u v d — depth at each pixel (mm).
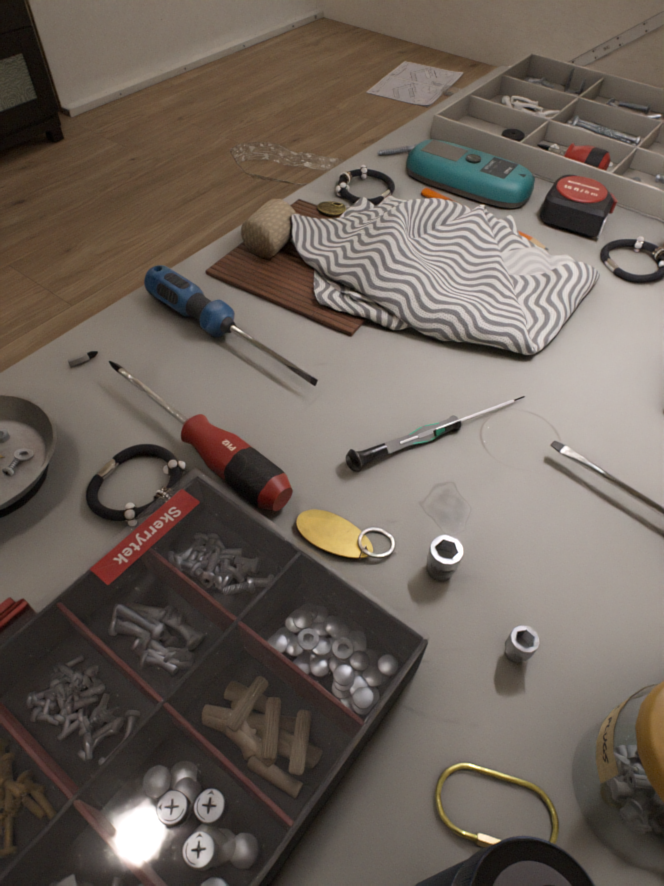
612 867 300
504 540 414
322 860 299
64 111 2460
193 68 2789
